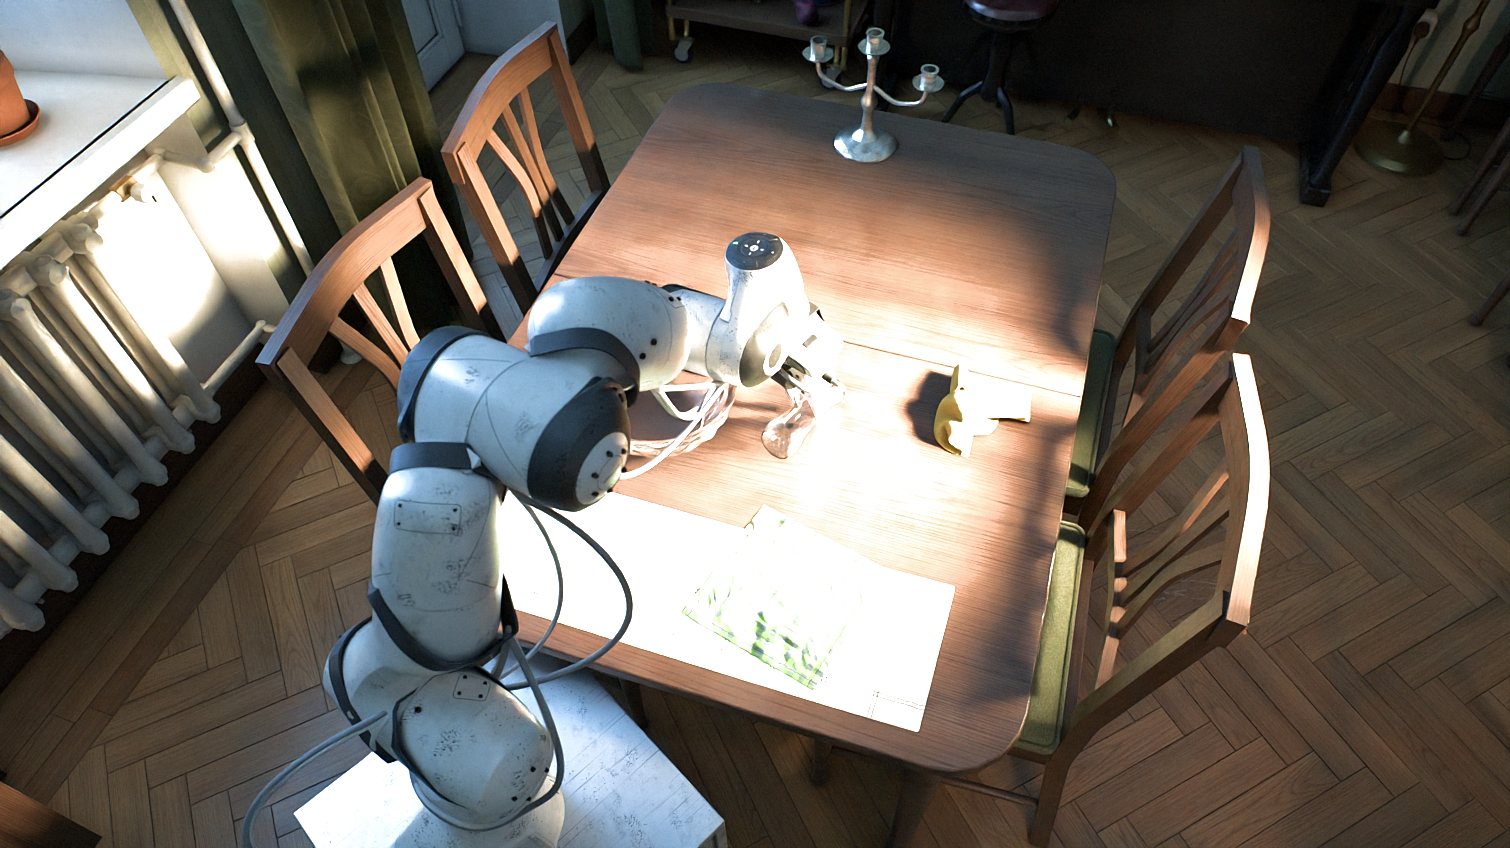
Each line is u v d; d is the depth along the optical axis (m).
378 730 0.917
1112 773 1.925
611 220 1.794
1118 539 1.550
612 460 0.810
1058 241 1.754
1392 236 2.887
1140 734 1.972
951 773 1.179
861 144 1.900
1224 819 1.870
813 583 1.329
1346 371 2.564
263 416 2.487
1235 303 1.385
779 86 3.373
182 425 2.216
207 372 2.377
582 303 0.844
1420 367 2.572
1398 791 1.901
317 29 1.960
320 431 1.453
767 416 1.510
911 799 1.542
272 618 2.139
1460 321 2.673
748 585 1.328
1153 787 1.908
